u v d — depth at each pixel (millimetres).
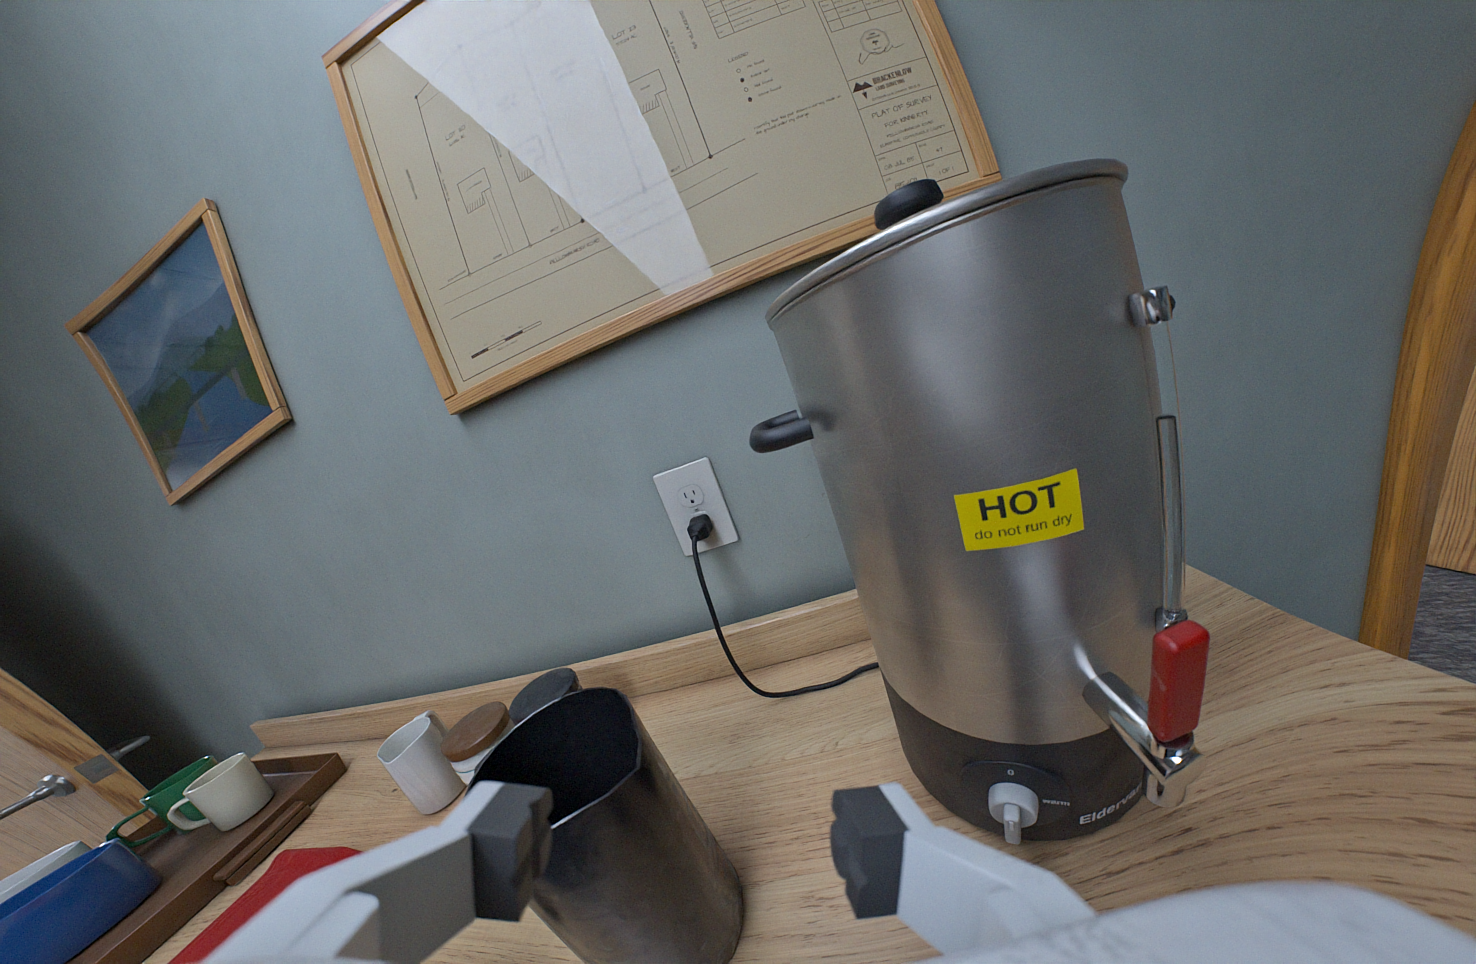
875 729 364
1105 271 133
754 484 499
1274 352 391
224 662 716
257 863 386
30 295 535
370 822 430
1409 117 325
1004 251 134
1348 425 400
